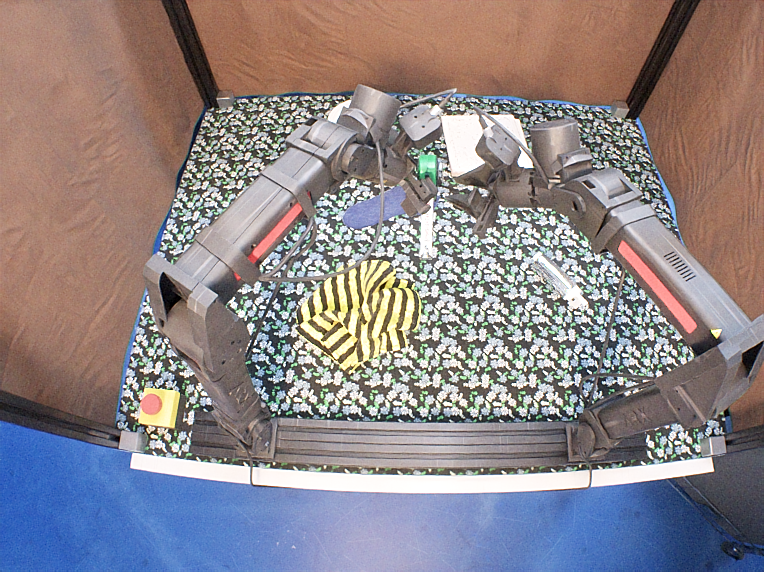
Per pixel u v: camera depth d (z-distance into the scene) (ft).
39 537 4.079
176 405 2.497
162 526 4.246
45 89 1.859
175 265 1.243
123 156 2.640
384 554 4.162
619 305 2.897
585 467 2.416
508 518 4.298
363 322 2.798
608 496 4.342
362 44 3.438
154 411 2.350
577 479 2.395
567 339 2.794
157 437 2.526
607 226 1.457
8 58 1.588
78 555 4.021
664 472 2.375
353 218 3.222
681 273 1.251
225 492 4.449
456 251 3.109
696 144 2.905
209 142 3.656
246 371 1.697
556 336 2.805
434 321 2.869
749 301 2.378
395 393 2.657
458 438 2.401
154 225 3.158
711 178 2.746
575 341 2.786
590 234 1.570
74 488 4.381
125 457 4.588
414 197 2.010
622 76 3.505
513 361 2.735
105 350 2.537
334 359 2.747
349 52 3.512
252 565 4.094
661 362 2.697
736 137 2.443
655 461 2.403
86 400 2.285
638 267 1.390
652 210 1.411
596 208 1.481
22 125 1.723
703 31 2.632
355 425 2.444
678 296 1.239
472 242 3.141
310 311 2.864
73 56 1.995
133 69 2.638
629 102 3.668
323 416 2.597
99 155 2.408
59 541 4.077
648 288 1.369
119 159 2.606
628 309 2.882
